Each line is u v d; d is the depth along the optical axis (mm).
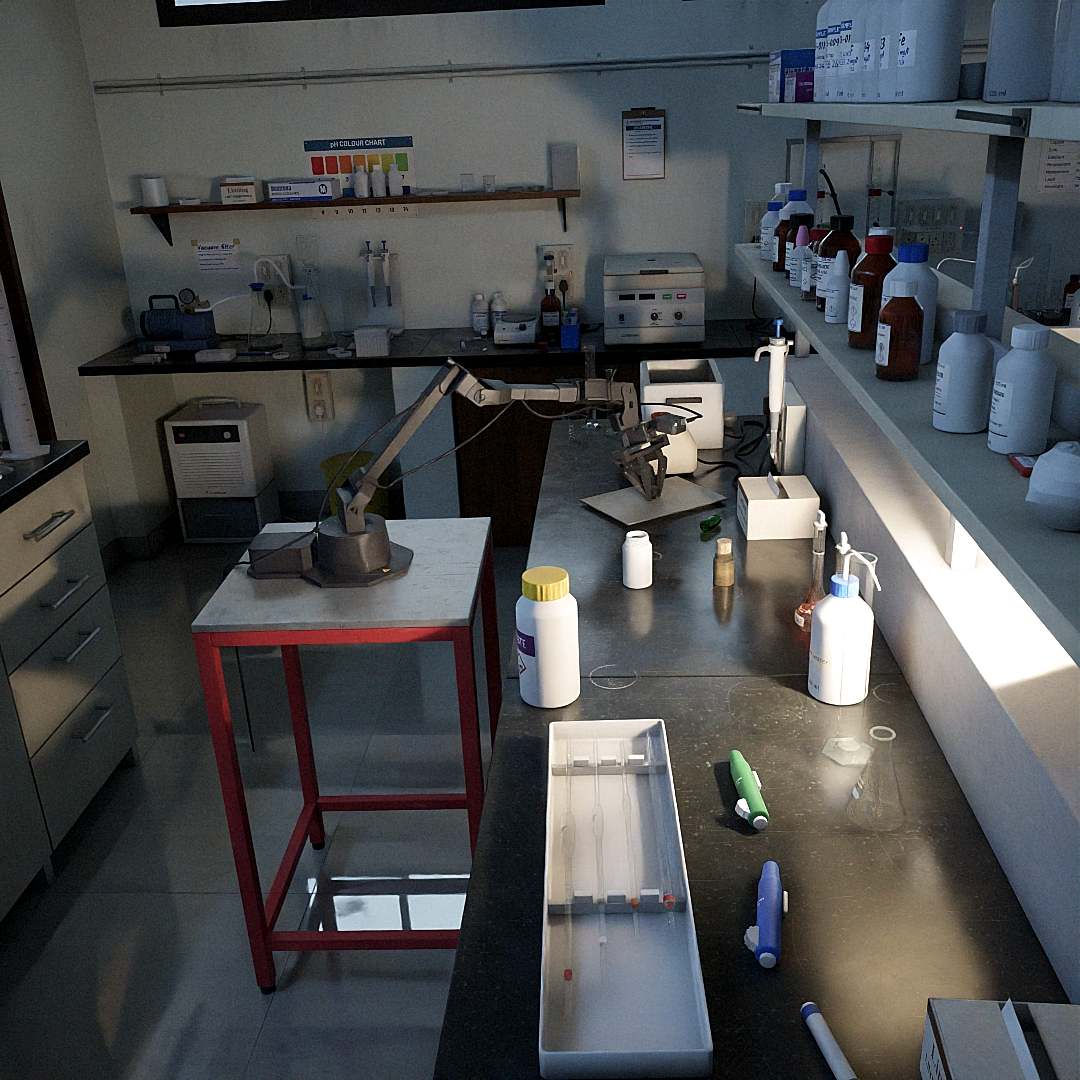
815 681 1394
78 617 2544
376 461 1913
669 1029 910
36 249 3659
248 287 4313
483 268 4234
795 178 4046
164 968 2184
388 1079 1911
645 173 4045
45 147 3729
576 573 1812
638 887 1076
